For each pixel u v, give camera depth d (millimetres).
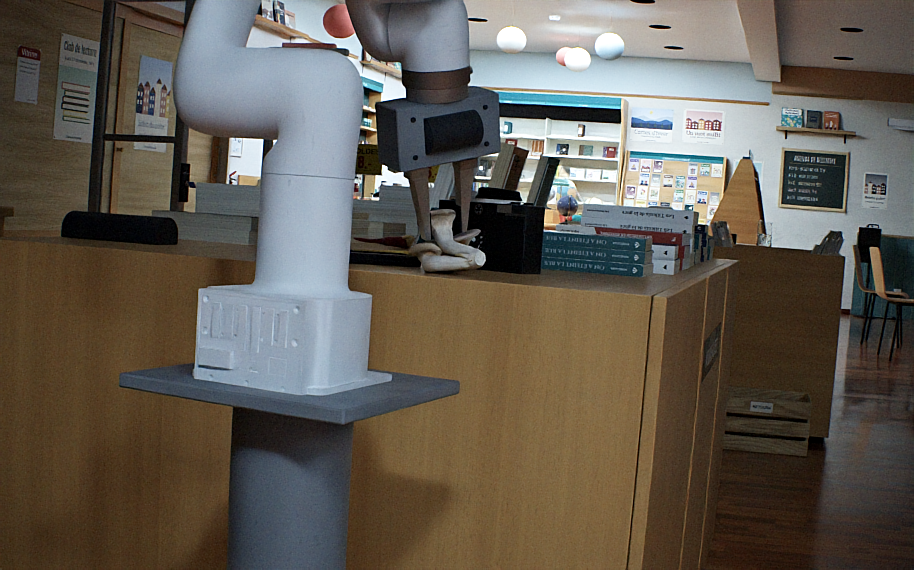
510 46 10431
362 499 1359
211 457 1409
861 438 5162
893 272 13510
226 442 1403
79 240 1595
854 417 5768
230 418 1401
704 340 1851
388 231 2418
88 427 1455
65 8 6490
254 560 1000
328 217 1001
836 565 3105
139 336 1430
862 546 3311
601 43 11120
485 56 14755
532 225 1533
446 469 1331
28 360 1477
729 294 2606
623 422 1277
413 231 2580
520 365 1305
